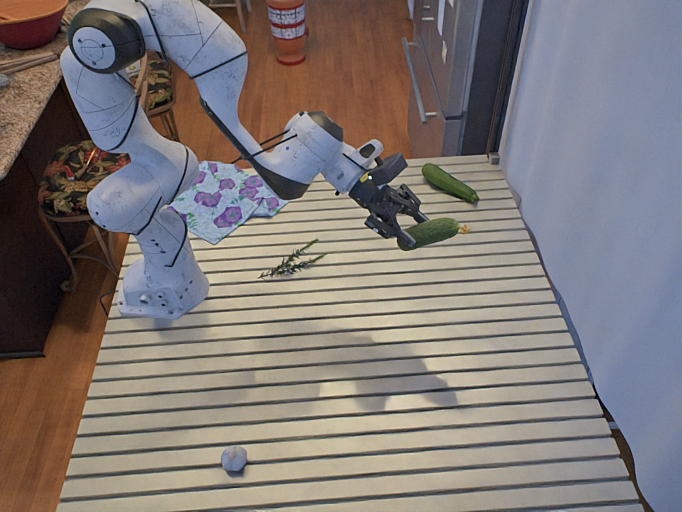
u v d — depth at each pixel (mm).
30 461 2063
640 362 1099
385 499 1114
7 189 2191
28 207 2334
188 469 1174
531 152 1600
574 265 1366
